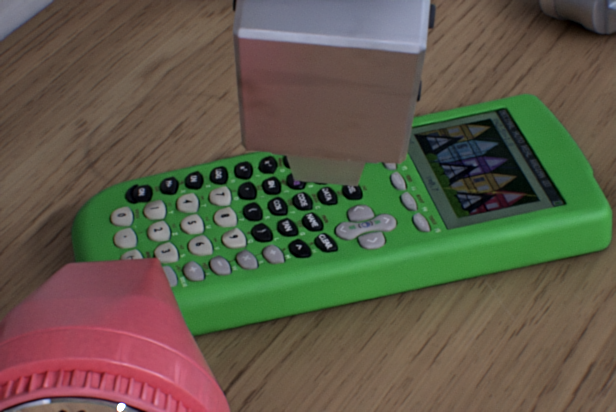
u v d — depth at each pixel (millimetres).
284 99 385
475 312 570
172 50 736
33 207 647
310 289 569
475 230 575
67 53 743
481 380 542
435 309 574
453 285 583
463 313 570
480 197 591
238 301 565
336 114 391
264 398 545
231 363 561
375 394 541
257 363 560
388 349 559
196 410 393
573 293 573
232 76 713
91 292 416
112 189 616
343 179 489
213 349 568
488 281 583
